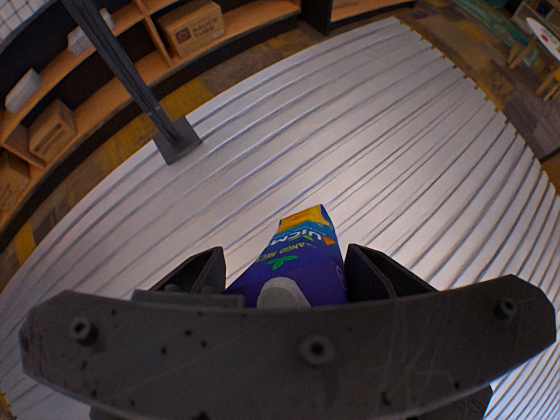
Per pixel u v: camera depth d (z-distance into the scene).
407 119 0.365
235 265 0.302
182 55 1.144
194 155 0.345
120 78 0.198
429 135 0.343
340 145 0.342
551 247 0.281
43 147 0.931
